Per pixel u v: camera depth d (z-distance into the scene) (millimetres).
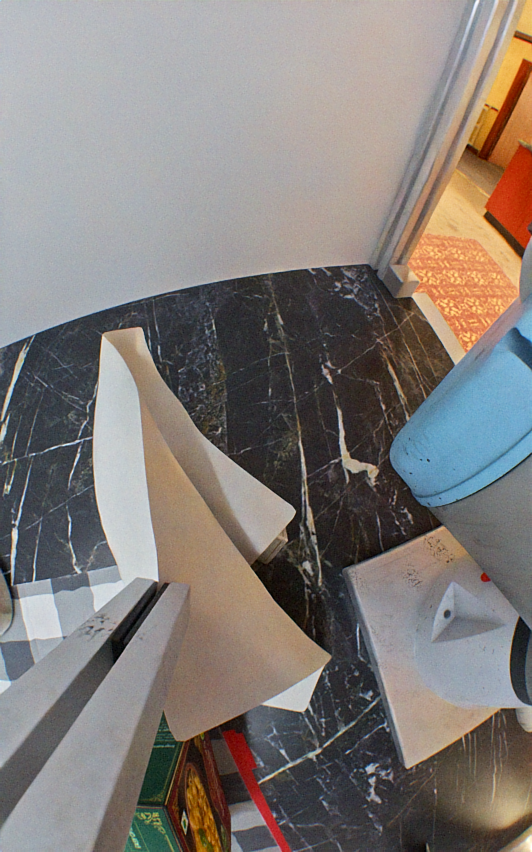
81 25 54
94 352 276
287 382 275
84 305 277
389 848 131
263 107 148
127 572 187
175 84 117
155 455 118
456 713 174
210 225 243
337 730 184
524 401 52
